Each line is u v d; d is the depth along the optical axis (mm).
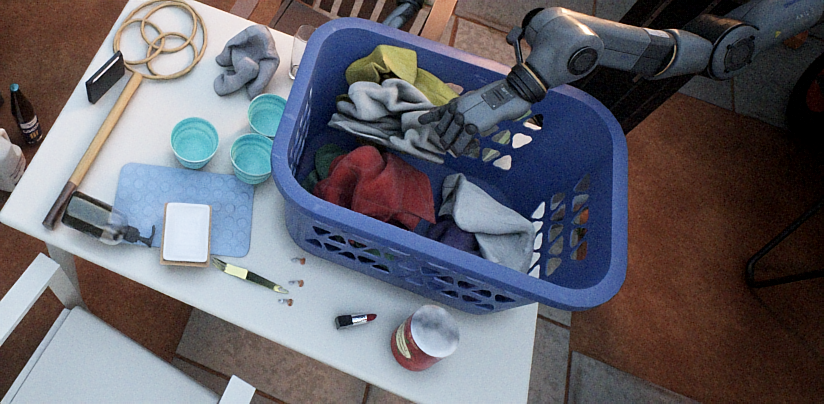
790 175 2254
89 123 1298
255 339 1834
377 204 1049
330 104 1259
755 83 2451
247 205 1228
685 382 1864
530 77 877
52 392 1318
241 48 1365
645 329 1935
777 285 2039
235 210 1221
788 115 2361
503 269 907
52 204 1205
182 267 1162
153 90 1349
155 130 1301
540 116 1951
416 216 1092
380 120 1098
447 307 1160
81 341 1371
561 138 1129
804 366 1913
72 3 2411
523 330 1148
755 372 1894
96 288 1878
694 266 2052
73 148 1267
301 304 1143
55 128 1287
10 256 1908
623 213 966
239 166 1254
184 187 1238
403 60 1113
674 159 2253
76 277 1563
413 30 2461
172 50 1395
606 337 1914
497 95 904
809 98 2294
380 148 1202
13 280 1873
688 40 952
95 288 1878
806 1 954
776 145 2315
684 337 1932
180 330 1831
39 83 2222
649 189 2184
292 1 1922
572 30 850
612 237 945
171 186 1237
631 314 1956
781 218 2164
